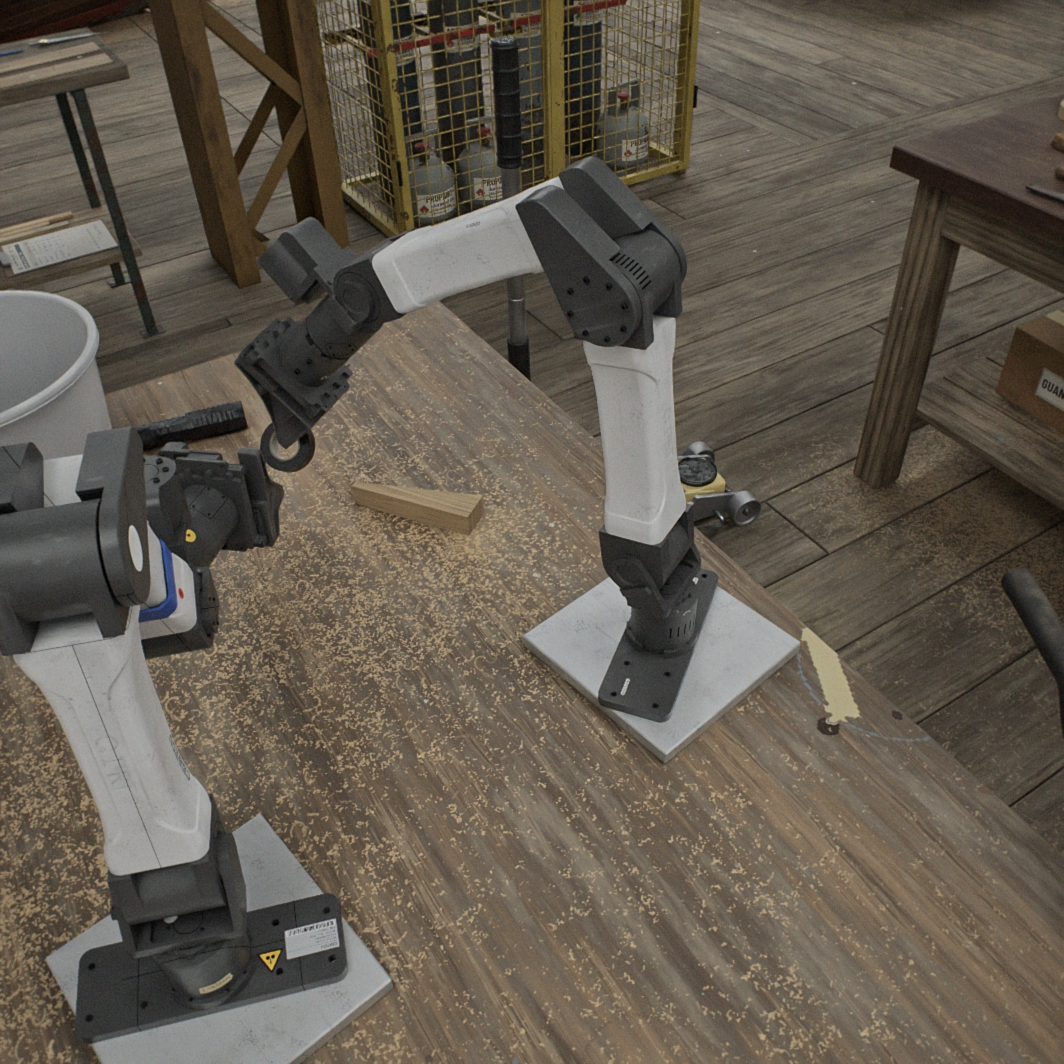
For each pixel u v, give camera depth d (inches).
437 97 143.63
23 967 30.93
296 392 39.43
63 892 32.81
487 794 35.20
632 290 28.63
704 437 103.30
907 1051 28.37
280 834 34.24
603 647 39.24
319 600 42.48
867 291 124.55
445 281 33.01
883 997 29.54
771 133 163.72
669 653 38.02
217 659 40.20
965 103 172.24
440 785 35.53
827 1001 29.51
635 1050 28.67
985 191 71.61
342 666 39.75
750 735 36.72
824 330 118.01
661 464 33.43
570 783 35.44
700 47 198.16
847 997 29.58
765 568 88.94
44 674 22.24
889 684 78.89
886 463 94.51
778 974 30.17
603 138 148.55
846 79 182.41
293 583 43.29
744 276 128.37
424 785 35.55
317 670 39.63
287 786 35.67
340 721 37.74
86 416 40.51
